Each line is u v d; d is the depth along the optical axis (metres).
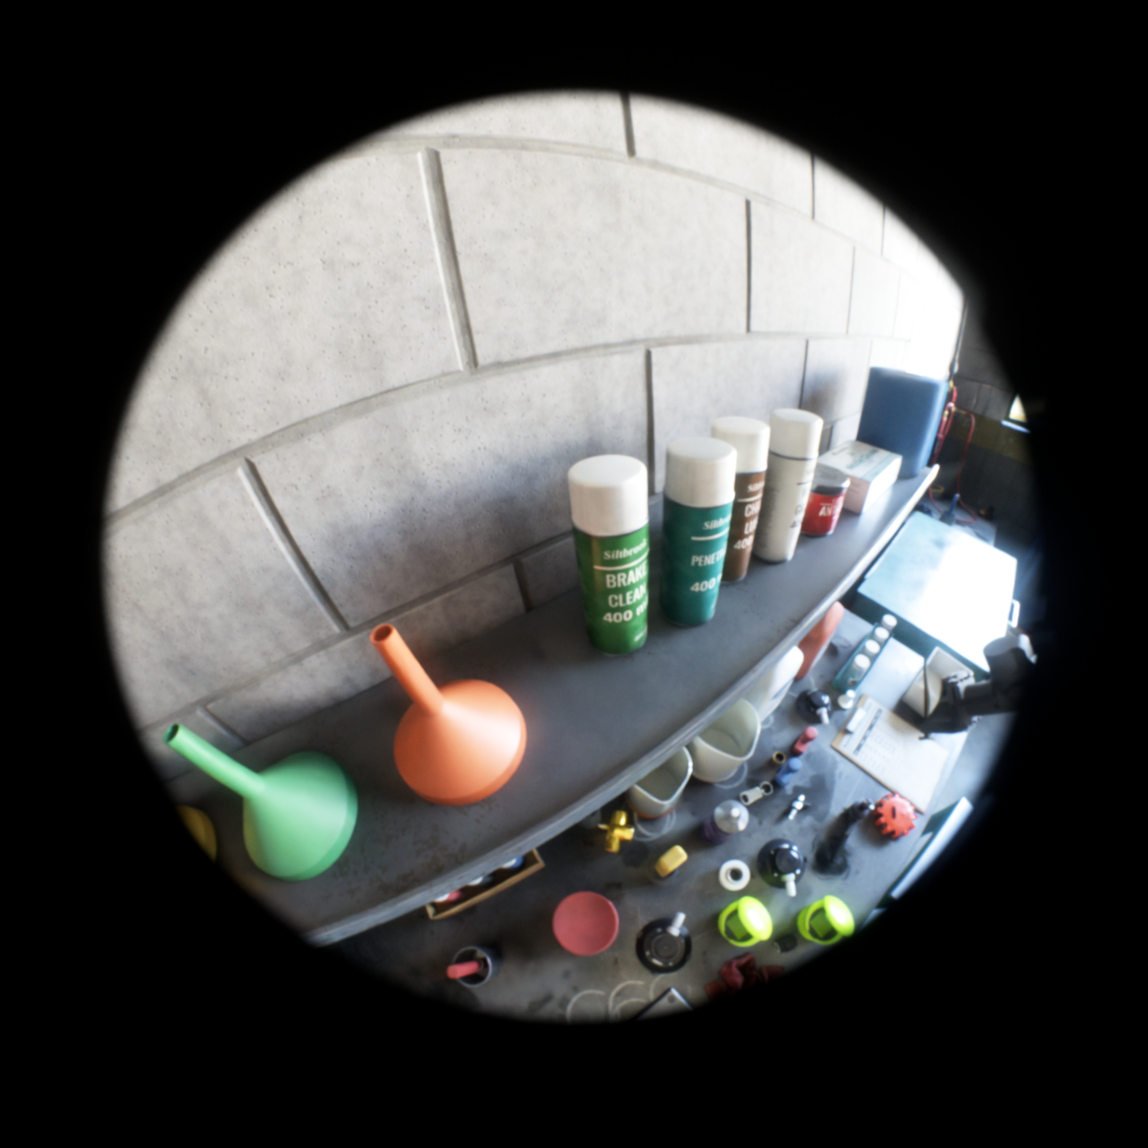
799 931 0.446
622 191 0.254
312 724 0.329
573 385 0.338
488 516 0.359
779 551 0.446
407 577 0.340
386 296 0.215
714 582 0.358
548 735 0.310
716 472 0.281
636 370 0.366
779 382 0.514
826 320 0.513
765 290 0.405
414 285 0.221
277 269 0.164
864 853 0.529
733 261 0.356
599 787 0.253
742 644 0.362
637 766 0.263
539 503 0.384
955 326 1.196
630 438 0.408
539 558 0.421
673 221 0.294
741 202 0.315
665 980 0.427
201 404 0.176
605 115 0.202
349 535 0.289
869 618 1.123
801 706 0.856
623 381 0.365
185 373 0.160
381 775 0.283
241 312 0.165
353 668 0.349
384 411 0.259
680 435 0.449
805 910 0.470
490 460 0.331
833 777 0.691
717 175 0.281
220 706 0.272
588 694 0.341
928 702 0.464
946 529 1.326
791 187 0.333
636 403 0.388
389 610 0.348
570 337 0.312
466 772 0.259
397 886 0.203
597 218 0.260
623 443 0.406
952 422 1.617
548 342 0.304
